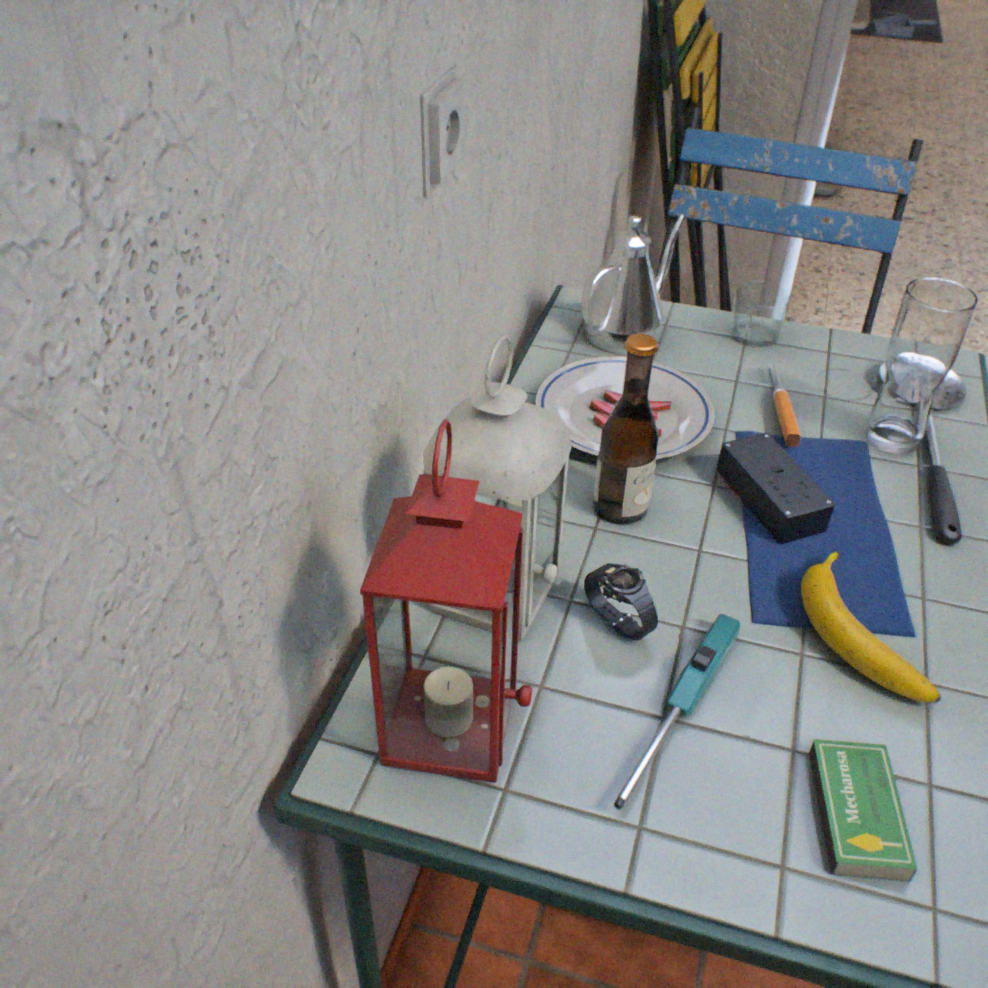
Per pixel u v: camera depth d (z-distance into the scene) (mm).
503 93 1045
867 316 1673
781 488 1001
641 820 753
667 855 731
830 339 1306
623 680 858
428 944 1416
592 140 1564
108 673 545
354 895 885
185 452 576
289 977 955
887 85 4457
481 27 932
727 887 713
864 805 746
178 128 505
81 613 510
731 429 1146
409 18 763
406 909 1383
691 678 832
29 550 460
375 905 1221
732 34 2159
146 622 573
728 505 1041
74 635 508
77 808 542
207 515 616
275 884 866
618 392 1191
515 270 1252
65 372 459
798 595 939
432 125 840
